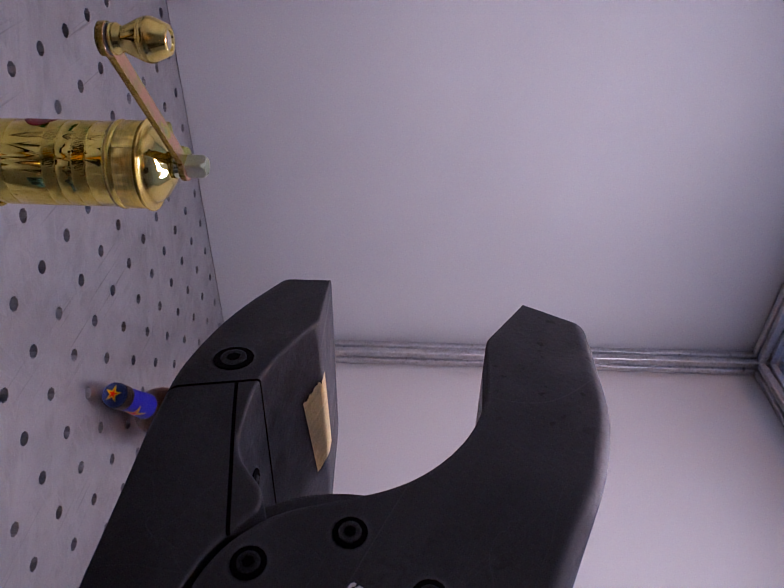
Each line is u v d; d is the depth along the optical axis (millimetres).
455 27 881
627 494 992
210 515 108
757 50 887
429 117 956
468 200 1034
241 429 123
